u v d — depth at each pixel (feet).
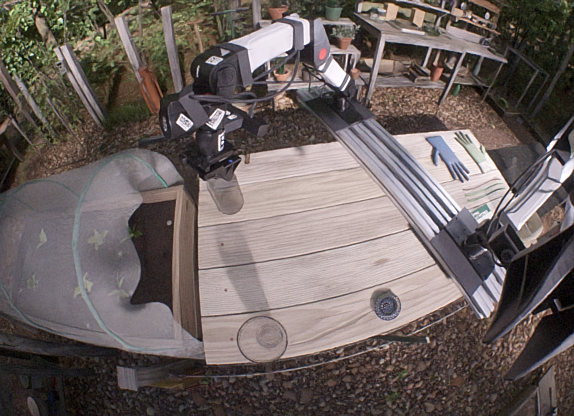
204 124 1.230
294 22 1.217
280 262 1.755
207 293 1.593
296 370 3.023
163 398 2.452
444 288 1.541
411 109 7.046
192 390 2.687
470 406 2.049
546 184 0.878
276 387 2.835
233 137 6.049
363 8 5.598
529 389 1.610
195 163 1.317
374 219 1.960
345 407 2.557
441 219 1.786
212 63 1.005
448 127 6.489
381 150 2.268
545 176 0.886
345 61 6.596
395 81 6.558
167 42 5.201
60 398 1.333
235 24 8.710
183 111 1.060
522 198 1.036
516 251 0.526
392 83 6.444
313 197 2.103
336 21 5.527
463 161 2.368
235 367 3.006
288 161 2.356
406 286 1.591
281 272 1.707
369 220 1.956
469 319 3.219
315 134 6.214
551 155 0.851
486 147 6.009
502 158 3.124
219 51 1.129
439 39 4.896
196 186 5.174
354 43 6.512
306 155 2.402
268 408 2.587
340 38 5.418
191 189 5.124
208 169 1.334
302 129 6.242
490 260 1.458
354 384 2.788
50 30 7.114
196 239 2.434
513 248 0.538
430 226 1.766
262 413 2.524
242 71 1.128
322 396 2.716
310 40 1.366
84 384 2.207
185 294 1.782
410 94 7.610
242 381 2.880
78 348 1.946
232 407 2.538
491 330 0.327
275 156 2.397
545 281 0.253
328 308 1.533
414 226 1.865
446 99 7.519
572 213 0.319
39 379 1.330
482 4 4.955
